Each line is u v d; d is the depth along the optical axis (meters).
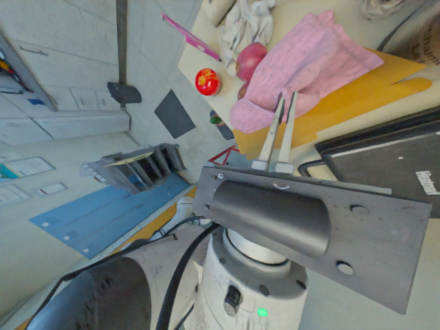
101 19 0.882
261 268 0.076
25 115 1.200
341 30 0.168
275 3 0.199
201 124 1.312
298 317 0.068
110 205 1.563
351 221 0.058
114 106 1.705
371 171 0.210
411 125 0.188
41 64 0.940
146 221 1.590
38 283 1.219
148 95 1.445
